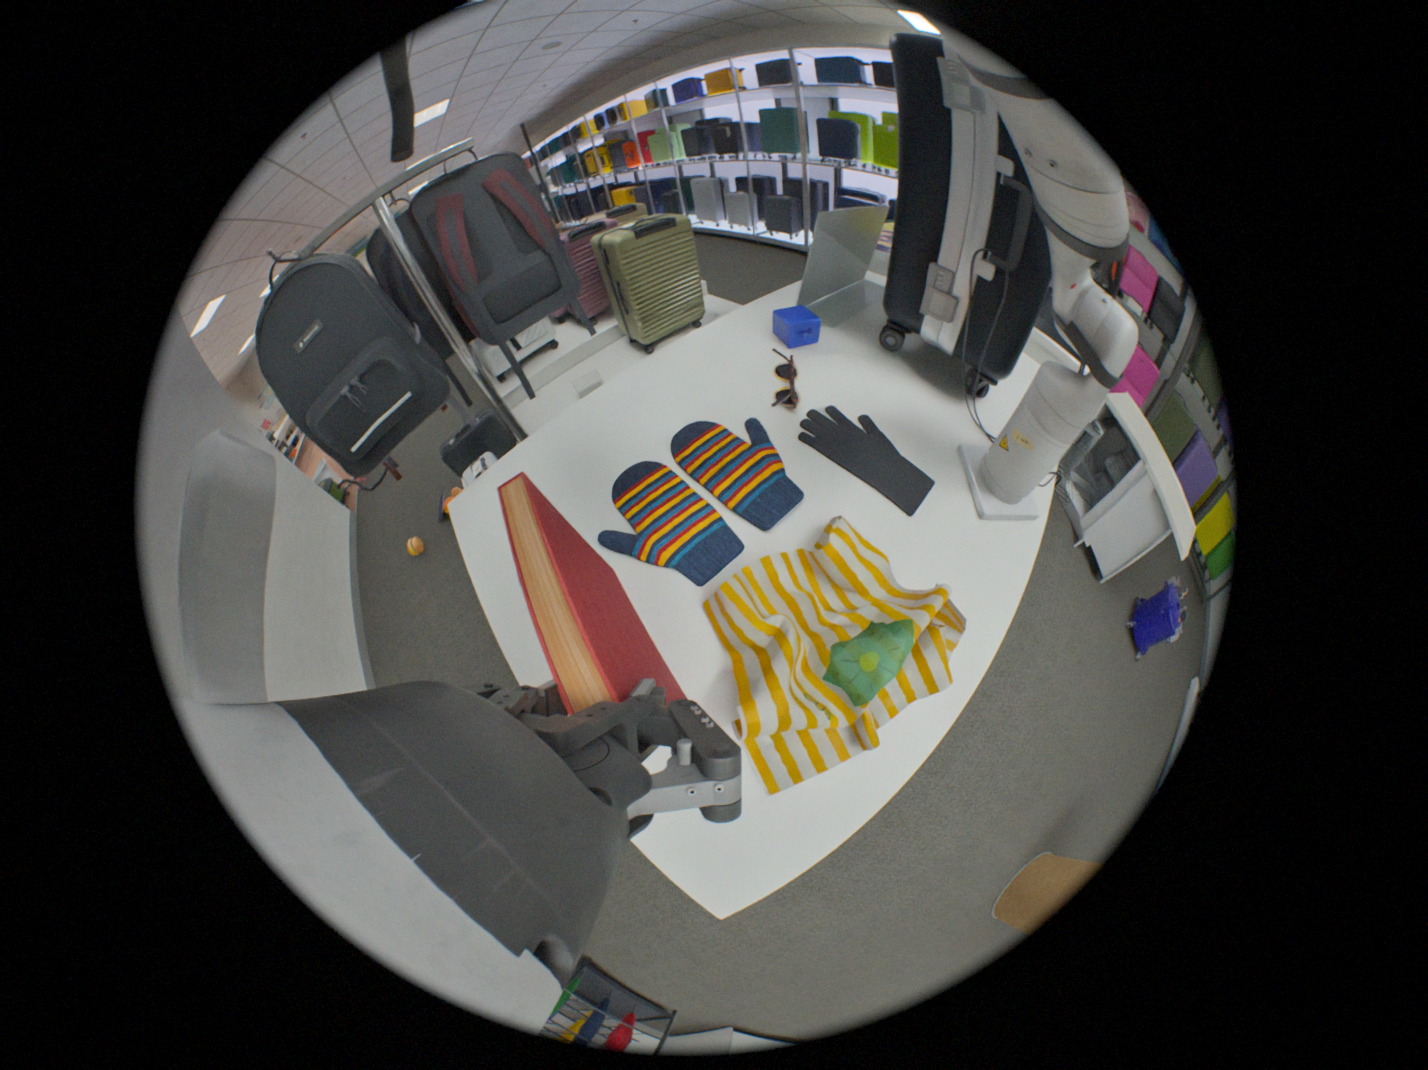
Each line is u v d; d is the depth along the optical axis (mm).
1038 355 483
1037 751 592
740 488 429
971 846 476
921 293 383
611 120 2571
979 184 165
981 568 322
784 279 2585
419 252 523
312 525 1367
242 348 2093
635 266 1389
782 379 533
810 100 1474
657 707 132
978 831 508
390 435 468
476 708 51
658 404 552
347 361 311
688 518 418
